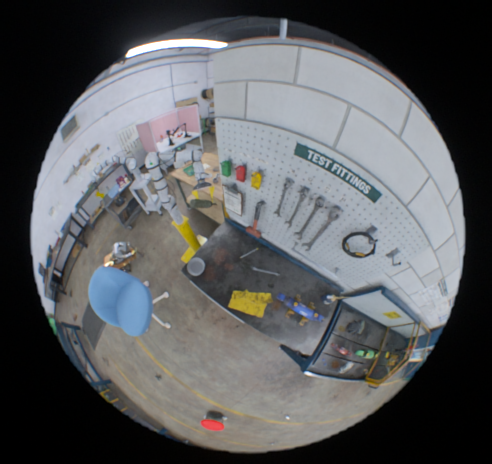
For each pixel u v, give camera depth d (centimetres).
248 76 26.6
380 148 22.4
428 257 20.6
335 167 39.1
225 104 42.4
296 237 84.8
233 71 25.7
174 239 212.2
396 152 18.1
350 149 31.4
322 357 69.1
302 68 16.1
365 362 53.5
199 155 74.7
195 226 227.3
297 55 11.4
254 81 28.3
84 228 197.3
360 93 12.7
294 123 37.0
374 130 19.7
